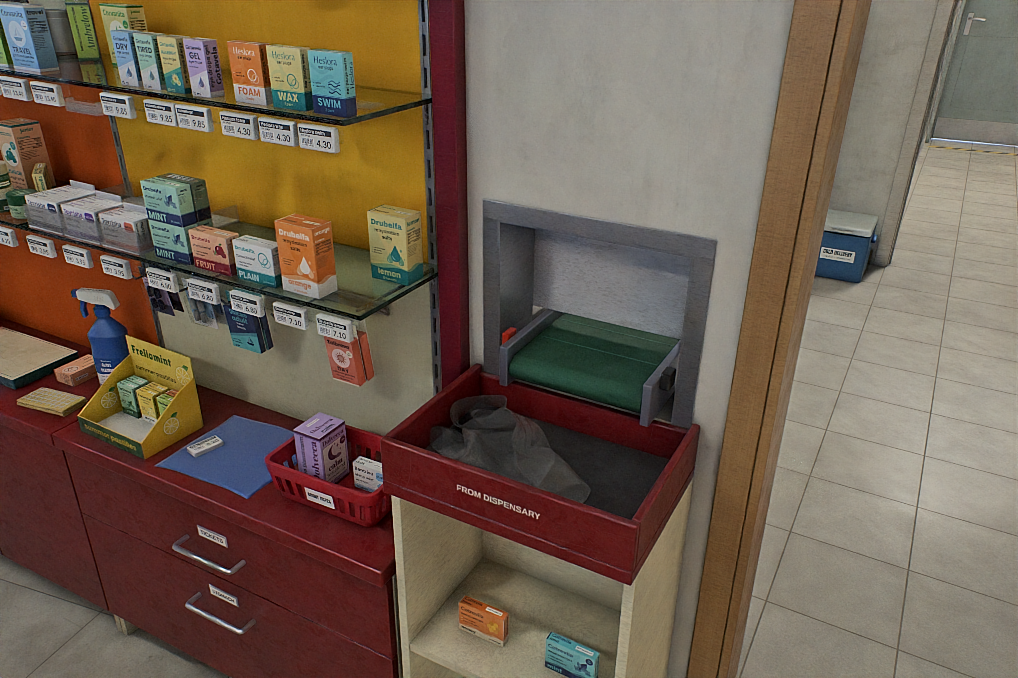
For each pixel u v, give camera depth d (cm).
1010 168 654.5
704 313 121.7
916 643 207.6
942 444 290.5
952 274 441.9
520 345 141.8
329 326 125.5
